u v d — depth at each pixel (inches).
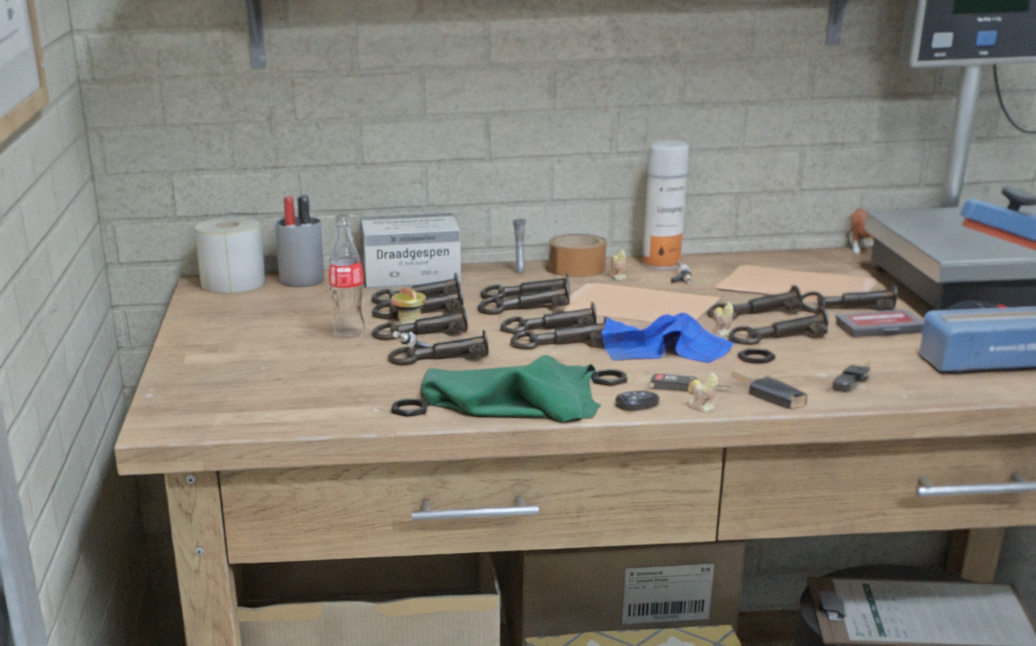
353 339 80.28
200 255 89.36
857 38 88.05
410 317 82.25
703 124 90.35
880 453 70.95
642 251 94.47
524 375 68.01
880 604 89.62
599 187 92.14
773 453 70.70
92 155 89.72
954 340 70.62
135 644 98.02
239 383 74.24
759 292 85.78
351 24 86.37
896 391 69.93
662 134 90.57
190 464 67.45
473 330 81.04
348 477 70.38
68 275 81.66
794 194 92.93
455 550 72.78
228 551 72.25
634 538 72.87
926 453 71.06
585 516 72.08
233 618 74.57
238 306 86.93
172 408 71.20
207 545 71.93
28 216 72.54
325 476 70.29
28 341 71.25
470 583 92.70
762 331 77.39
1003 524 73.38
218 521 71.25
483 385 72.33
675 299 84.46
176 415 70.29
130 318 95.34
